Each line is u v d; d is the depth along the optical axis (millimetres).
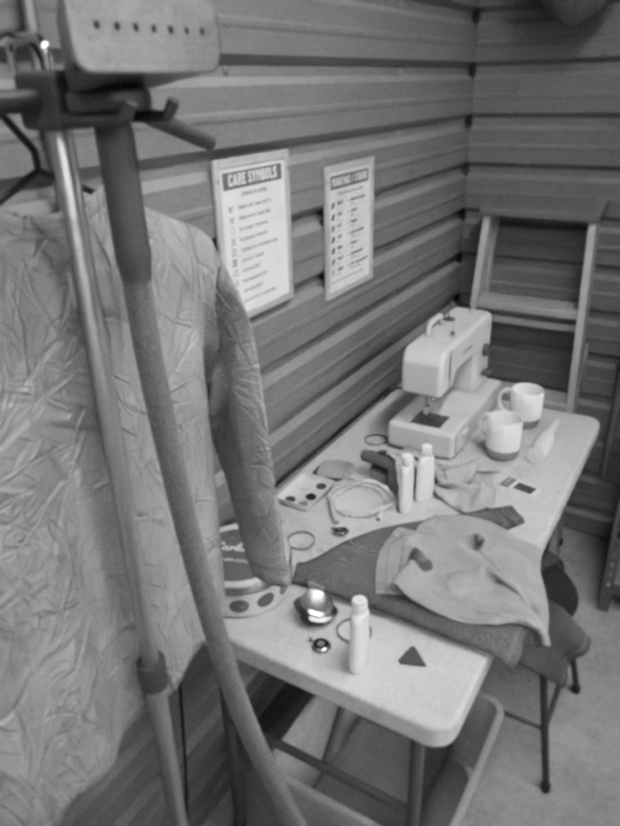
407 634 1191
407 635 1189
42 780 704
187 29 526
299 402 1677
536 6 2082
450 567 1320
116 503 735
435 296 2340
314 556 1394
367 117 1680
